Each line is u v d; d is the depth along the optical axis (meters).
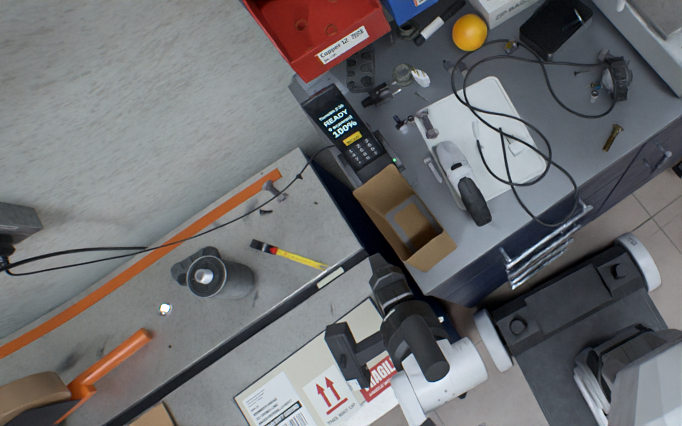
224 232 1.092
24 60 0.661
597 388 1.031
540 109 0.964
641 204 1.819
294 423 0.971
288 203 1.101
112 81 0.757
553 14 0.983
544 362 1.536
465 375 0.679
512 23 1.015
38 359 1.043
